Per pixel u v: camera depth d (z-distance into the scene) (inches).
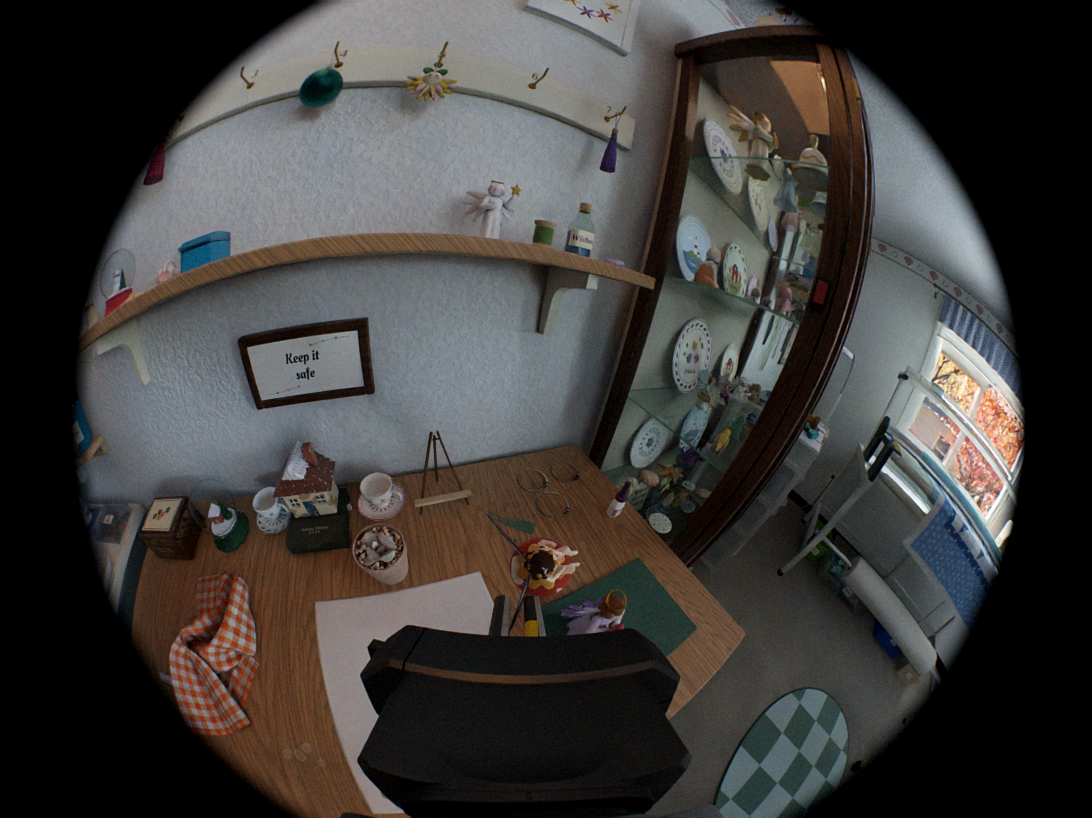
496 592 11.65
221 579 5.21
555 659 2.61
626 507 18.31
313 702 3.83
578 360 19.83
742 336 29.44
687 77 6.81
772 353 43.09
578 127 9.58
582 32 4.42
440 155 8.34
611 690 2.04
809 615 30.13
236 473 10.05
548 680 2.24
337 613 8.07
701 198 14.87
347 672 5.90
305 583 8.51
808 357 8.58
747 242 20.15
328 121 4.30
